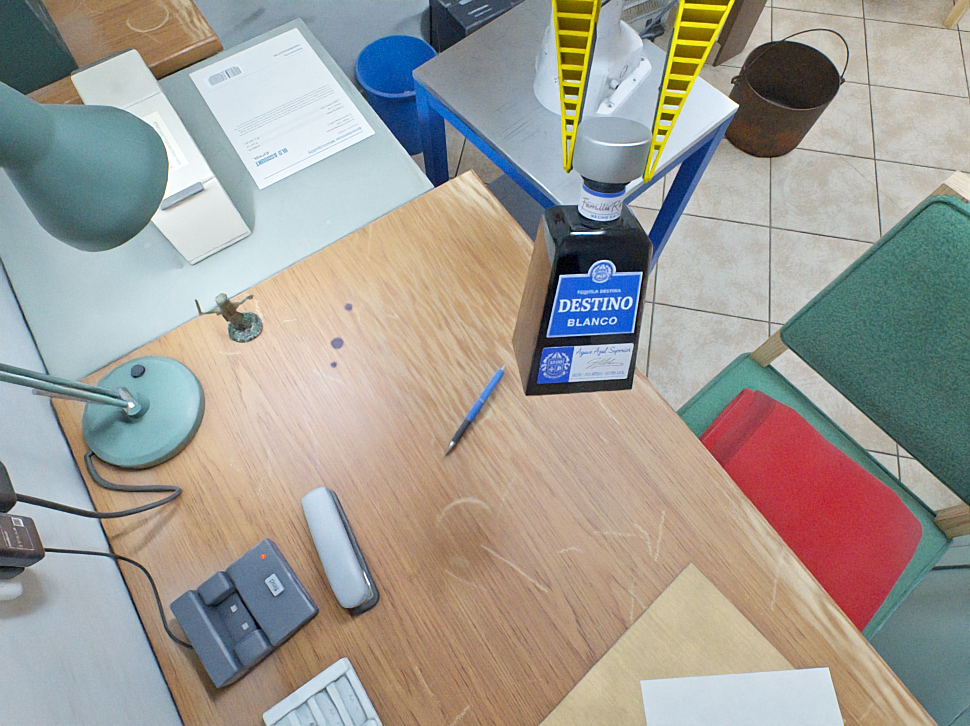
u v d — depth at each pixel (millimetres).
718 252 1699
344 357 780
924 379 796
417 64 1736
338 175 920
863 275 786
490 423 743
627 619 655
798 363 1565
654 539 688
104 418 725
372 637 651
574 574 674
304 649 647
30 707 468
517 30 1096
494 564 679
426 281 823
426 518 699
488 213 866
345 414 750
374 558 683
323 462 726
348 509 704
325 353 782
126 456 708
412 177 918
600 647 645
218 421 748
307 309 808
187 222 785
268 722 598
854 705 622
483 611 660
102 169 446
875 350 828
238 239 865
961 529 909
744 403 941
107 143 449
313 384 766
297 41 1031
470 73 1056
